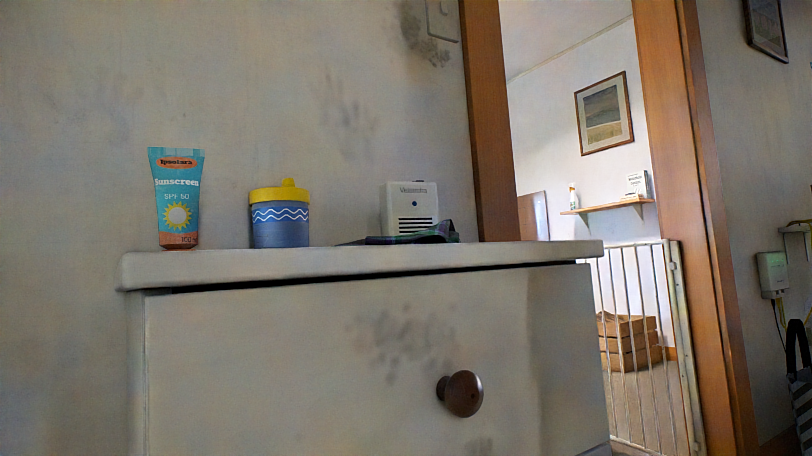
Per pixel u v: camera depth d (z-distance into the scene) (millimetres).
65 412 496
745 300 1464
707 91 1455
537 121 3883
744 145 1611
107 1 566
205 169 606
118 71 564
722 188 1471
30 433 479
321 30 728
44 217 506
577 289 509
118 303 534
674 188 1442
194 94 609
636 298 3166
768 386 1478
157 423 274
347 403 342
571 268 507
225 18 645
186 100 603
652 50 1498
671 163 1449
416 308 387
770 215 1664
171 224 497
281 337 321
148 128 574
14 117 503
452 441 391
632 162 3184
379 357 362
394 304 375
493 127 894
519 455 431
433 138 829
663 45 1468
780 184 1756
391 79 793
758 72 1771
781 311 1612
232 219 617
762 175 1668
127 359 507
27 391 481
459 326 410
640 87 3135
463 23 893
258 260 307
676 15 1436
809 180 1947
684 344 1403
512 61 3766
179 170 515
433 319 395
